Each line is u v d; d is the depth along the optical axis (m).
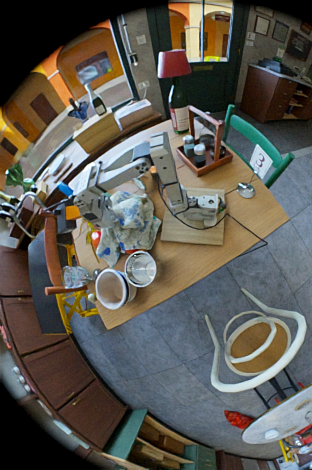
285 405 0.266
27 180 0.520
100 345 0.956
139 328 1.022
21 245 0.673
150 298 0.363
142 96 0.844
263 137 0.401
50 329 0.406
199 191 0.409
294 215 1.234
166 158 0.148
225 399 0.871
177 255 0.386
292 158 0.338
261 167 0.297
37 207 0.651
